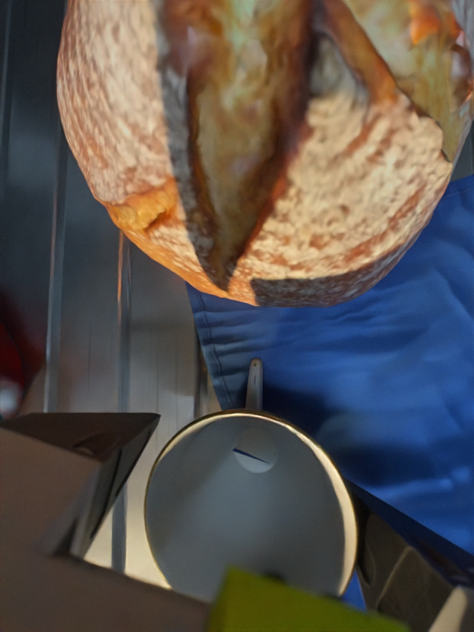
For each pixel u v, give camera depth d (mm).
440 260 157
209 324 178
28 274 207
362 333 161
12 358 190
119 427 92
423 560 70
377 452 154
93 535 76
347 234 96
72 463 59
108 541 180
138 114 90
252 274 114
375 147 82
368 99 74
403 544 77
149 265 190
